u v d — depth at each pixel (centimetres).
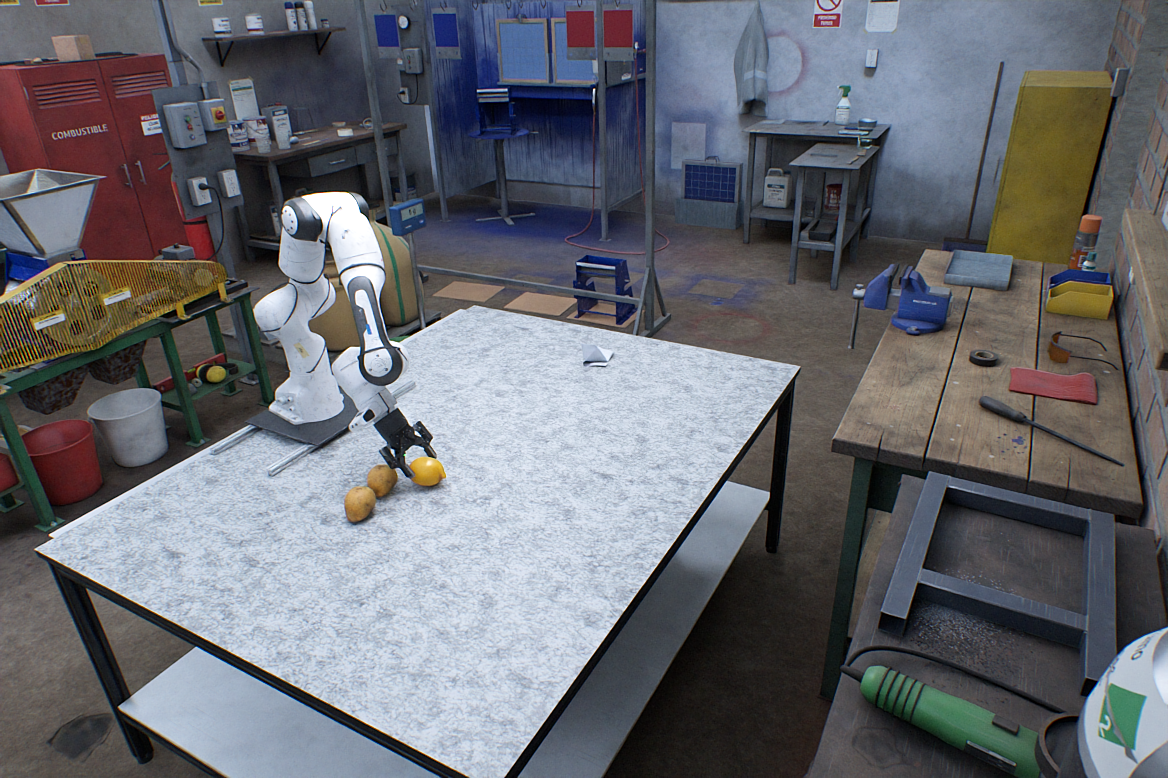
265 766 186.4
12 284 308.0
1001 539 144.3
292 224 187.5
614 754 186.2
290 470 208.7
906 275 235.8
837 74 585.0
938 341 231.7
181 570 173.7
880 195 606.5
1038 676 116.2
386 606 161.4
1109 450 176.8
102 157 464.1
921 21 545.8
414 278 435.5
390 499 195.2
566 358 265.1
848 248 596.7
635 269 569.9
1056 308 246.9
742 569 277.6
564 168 725.1
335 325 415.1
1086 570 132.7
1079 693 112.7
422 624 156.4
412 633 154.4
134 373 342.0
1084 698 112.4
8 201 274.8
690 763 209.6
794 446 348.8
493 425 226.4
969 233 568.2
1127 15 430.0
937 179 583.0
